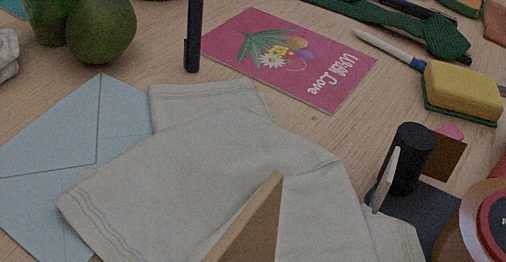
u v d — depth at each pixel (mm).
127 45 430
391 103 446
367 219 303
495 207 275
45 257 276
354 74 471
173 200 315
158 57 463
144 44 479
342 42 525
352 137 402
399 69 496
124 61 453
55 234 291
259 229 121
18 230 288
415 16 610
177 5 552
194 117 389
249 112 384
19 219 295
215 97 417
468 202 283
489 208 274
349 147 392
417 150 316
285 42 503
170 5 550
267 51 486
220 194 316
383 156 388
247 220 111
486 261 246
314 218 294
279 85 442
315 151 341
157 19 522
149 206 311
